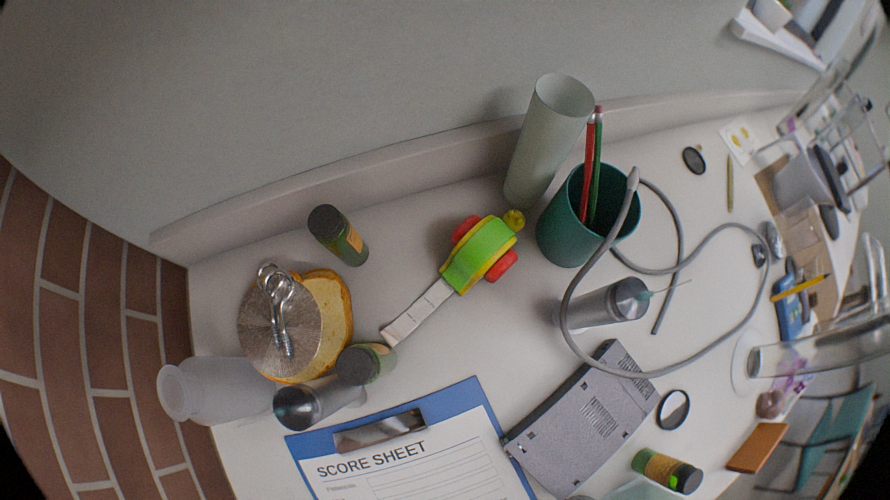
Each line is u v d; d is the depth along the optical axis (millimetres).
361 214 347
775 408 176
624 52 247
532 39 214
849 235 306
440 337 293
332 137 253
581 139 356
